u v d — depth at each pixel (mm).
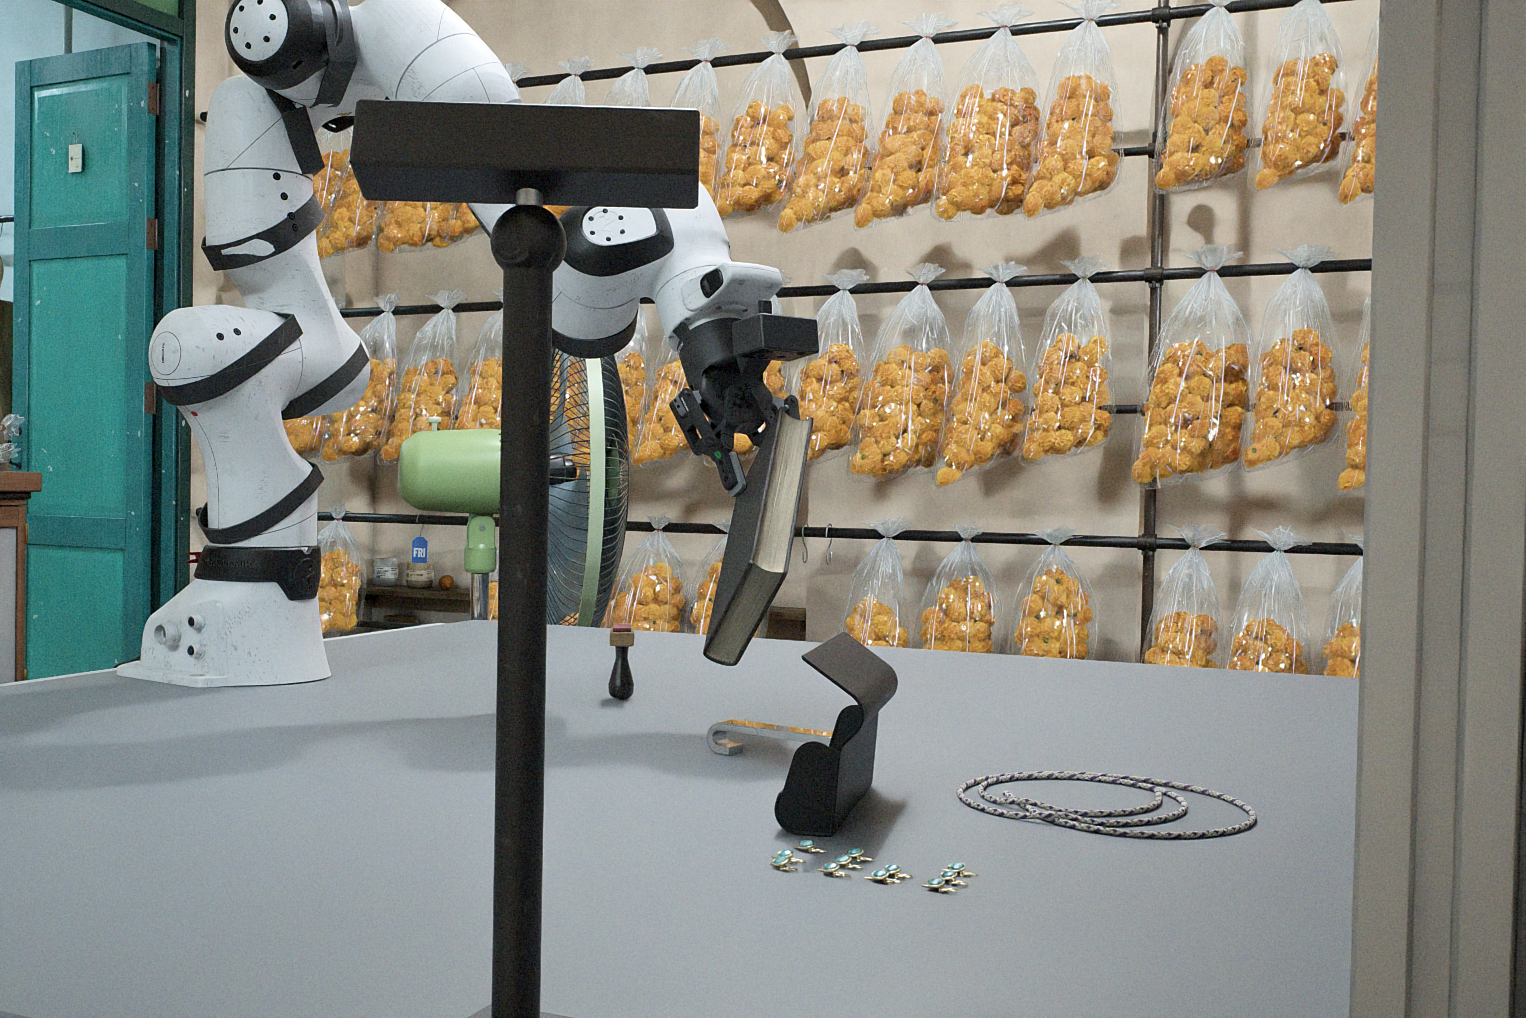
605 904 768
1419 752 402
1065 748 1250
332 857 850
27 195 4724
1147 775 1140
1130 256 3765
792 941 713
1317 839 943
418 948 691
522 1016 543
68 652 4670
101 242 4581
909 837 926
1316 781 1130
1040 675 1723
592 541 2265
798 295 3767
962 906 778
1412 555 394
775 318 1329
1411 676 394
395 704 1411
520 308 536
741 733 1177
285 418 1573
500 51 4675
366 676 1599
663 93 4453
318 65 1465
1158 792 1057
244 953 679
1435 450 399
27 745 1168
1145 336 3784
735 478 1347
